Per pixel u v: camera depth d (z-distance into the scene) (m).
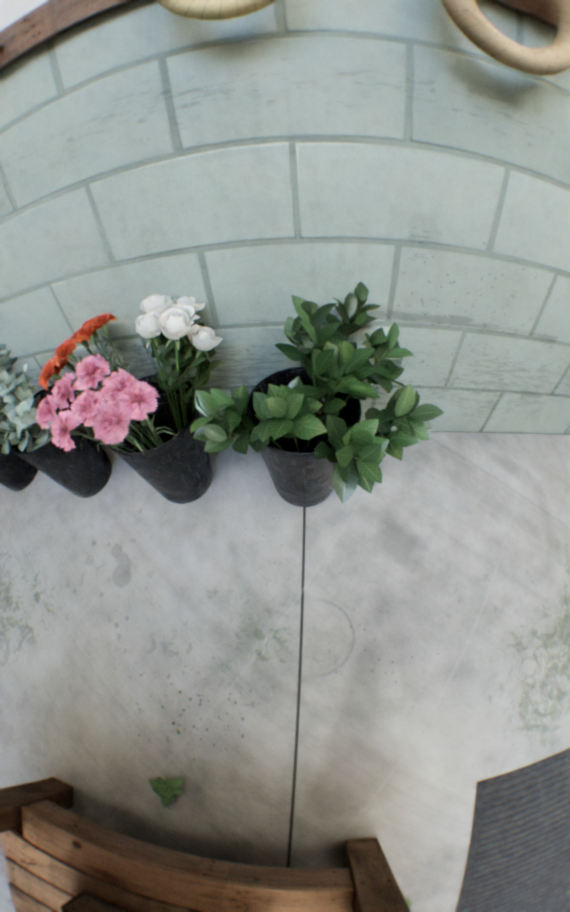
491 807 0.368
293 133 0.392
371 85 0.304
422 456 0.967
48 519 0.932
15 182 0.397
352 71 0.288
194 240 0.566
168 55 0.259
